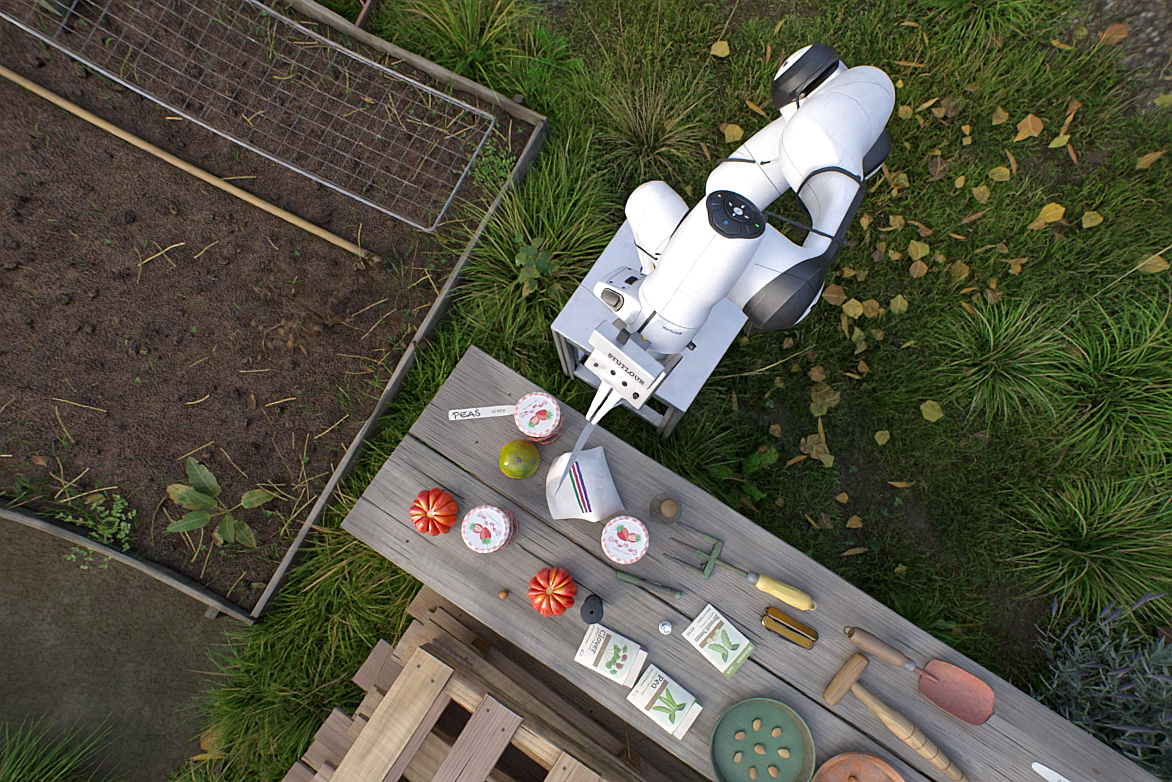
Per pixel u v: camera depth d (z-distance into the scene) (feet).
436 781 3.684
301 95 6.749
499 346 6.427
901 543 6.199
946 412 6.432
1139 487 6.309
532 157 6.637
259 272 6.388
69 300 6.312
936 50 7.095
